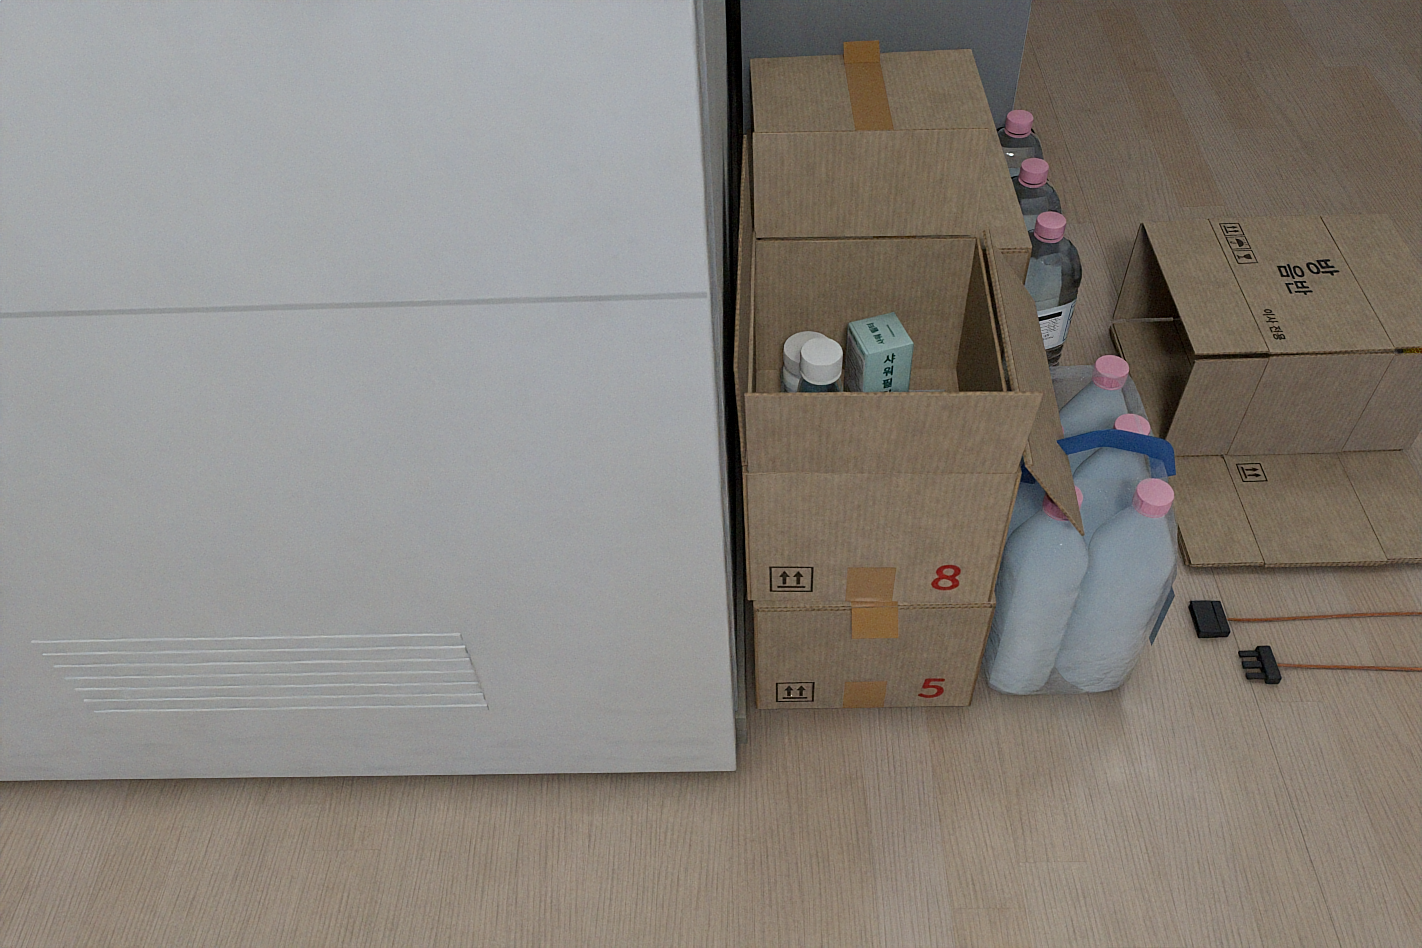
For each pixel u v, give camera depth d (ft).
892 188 3.971
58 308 2.539
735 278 5.795
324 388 2.723
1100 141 6.772
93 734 4.029
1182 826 4.047
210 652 3.598
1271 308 4.782
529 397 2.741
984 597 3.849
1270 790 4.120
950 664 4.165
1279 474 4.997
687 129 2.188
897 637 3.902
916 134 3.831
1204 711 4.334
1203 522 4.846
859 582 3.811
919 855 4.020
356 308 2.533
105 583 3.334
